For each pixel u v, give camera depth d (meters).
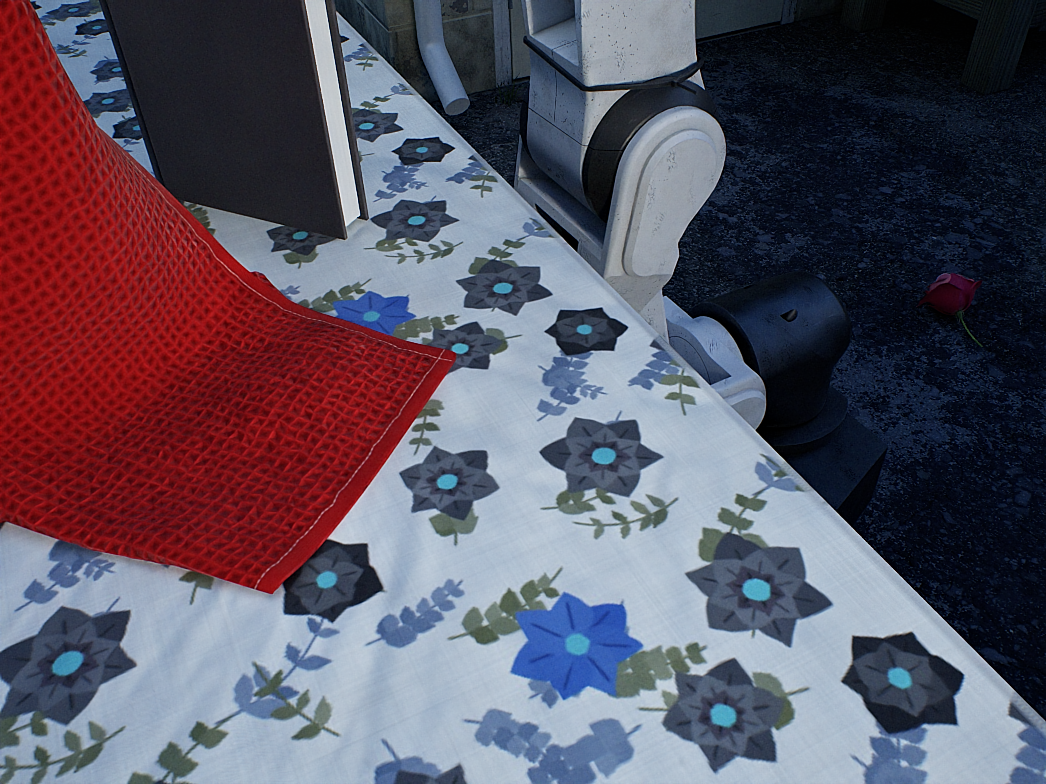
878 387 1.544
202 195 0.596
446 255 0.550
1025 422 1.471
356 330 0.487
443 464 0.422
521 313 0.505
